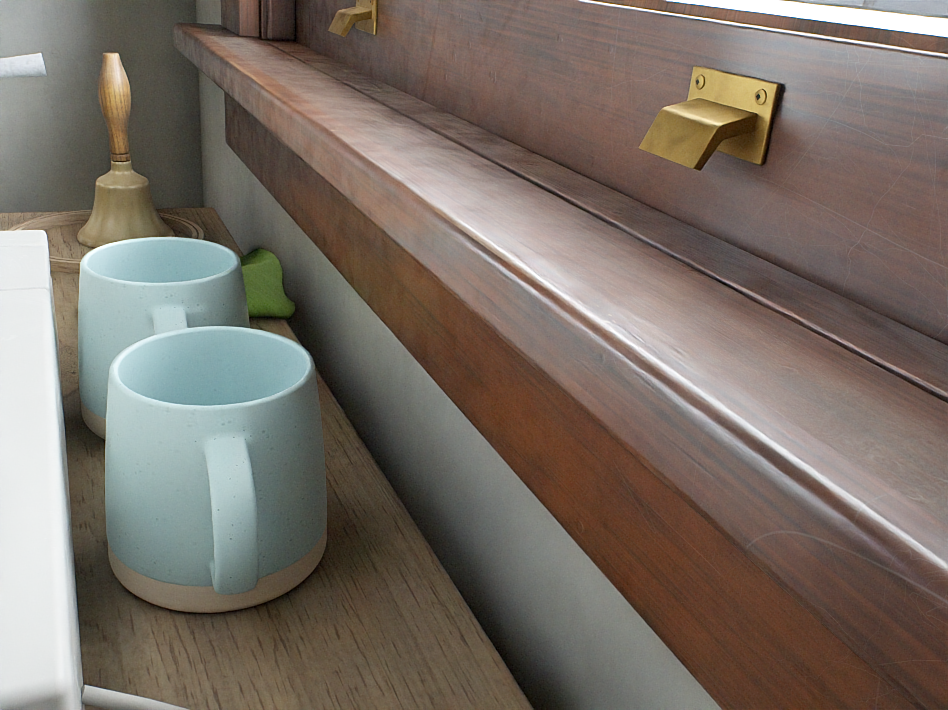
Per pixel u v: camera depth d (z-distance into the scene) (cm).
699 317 24.0
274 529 36.8
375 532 43.7
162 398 41.0
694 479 19.5
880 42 25.6
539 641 41.3
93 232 78.6
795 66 27.9
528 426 36.3
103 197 78.1
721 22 30.8
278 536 37.0
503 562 44.1
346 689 34.3
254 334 41.0
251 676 34.5
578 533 33.4
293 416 36.2
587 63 38.6
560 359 24.4
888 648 15.1
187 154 120.4
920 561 14.6
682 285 26.4
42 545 27.2
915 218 24.5
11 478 30.3
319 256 70.4
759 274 28.0
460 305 41.4
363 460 49.7
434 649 36.7
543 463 35.4
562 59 40.4
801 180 28.2
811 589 16.6
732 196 31.1
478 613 47.7
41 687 22.3
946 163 23.5
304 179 65.2
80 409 52.3
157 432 34.2
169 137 118.6
